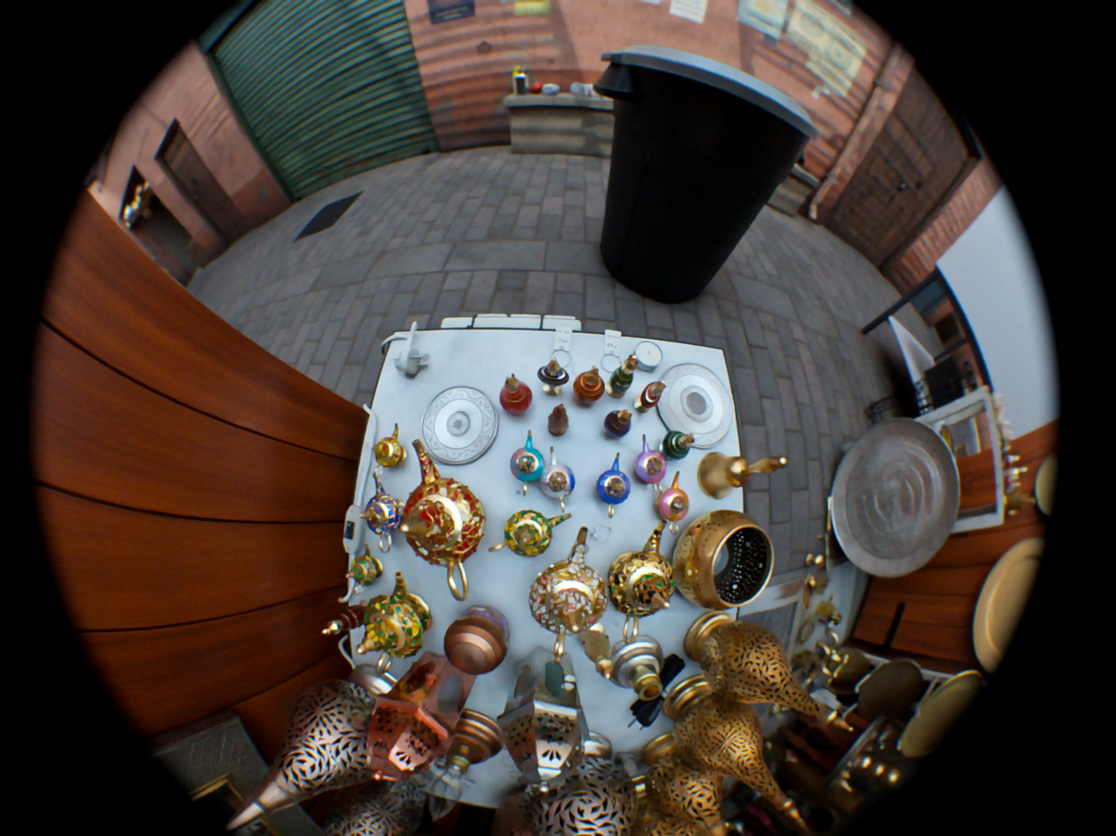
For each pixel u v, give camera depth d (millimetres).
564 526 268
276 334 836
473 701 200
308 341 805
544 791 59
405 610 197
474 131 1206
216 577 103
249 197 1064
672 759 118
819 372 724
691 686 186
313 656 186
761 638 139
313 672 171
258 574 162
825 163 655
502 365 327
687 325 772
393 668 209
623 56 191
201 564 90
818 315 822
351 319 817
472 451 290
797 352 751
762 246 964
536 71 756
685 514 243
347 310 834
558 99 845
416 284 850
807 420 663
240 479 171
